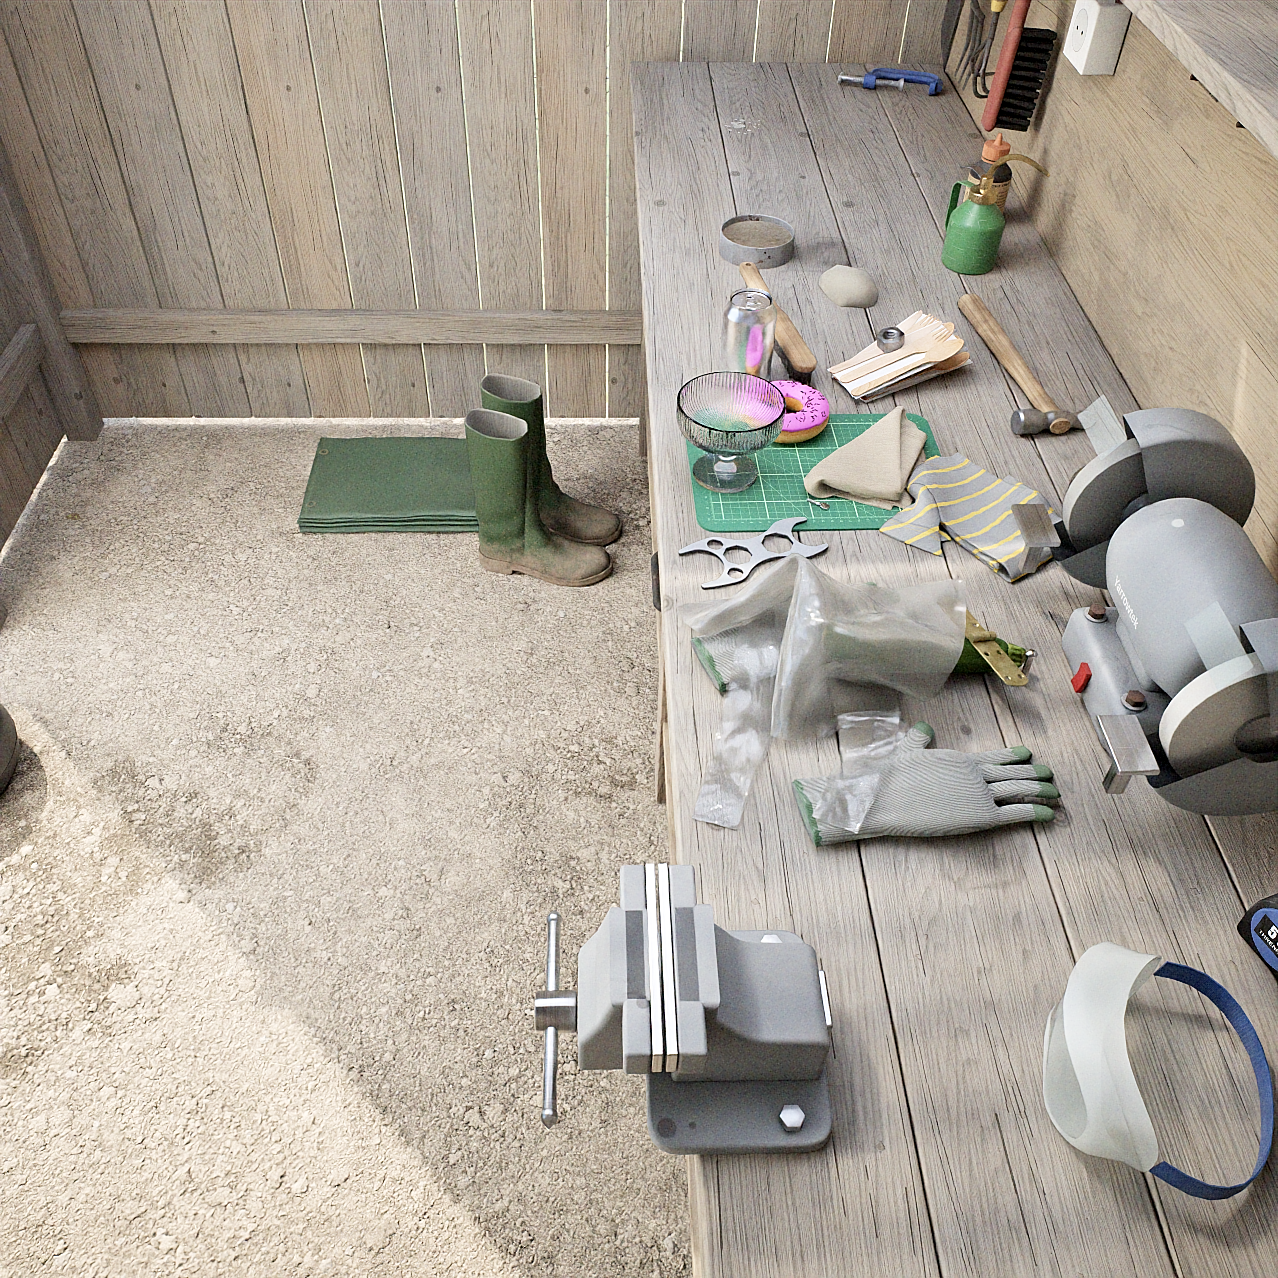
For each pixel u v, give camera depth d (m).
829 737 1.084
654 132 2.059
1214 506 1.107
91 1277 1.556
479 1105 1.727
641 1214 1.623
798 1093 0.831
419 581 2.532
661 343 1.565
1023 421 1.406
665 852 2.047
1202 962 0.926
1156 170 1.431
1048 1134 0.828
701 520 1.299
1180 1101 0.846
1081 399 1.486
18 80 2.342
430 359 2.811
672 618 1.192
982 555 1.255
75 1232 1.595
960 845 1.001
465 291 2.688
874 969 0.917
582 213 2.563
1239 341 1.248
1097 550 1.143
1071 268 1.689
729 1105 0.825
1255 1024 0.889
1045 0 1.781
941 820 0.989
